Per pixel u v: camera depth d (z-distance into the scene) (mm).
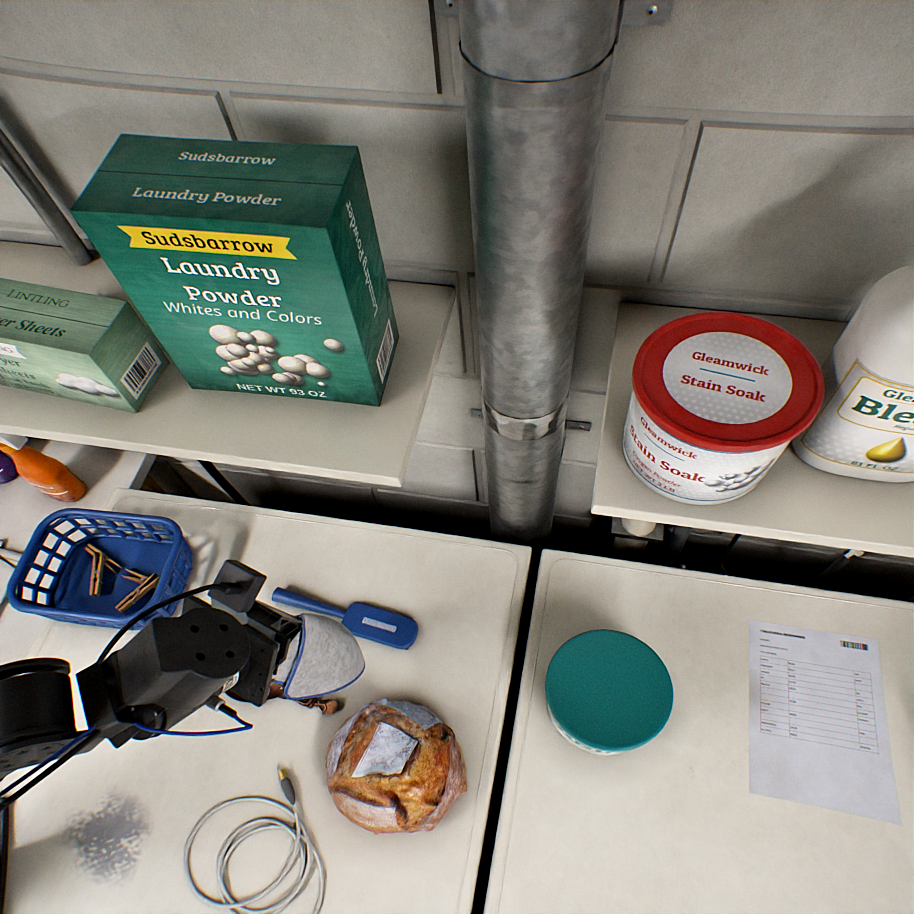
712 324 613
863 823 890
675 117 600
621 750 859
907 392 540
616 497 661
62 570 1121
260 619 647
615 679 900
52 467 1217
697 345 601
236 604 605
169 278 602
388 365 745
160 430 729
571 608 1051
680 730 955
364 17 570
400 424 718
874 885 859
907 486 652
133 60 644
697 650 1010
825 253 688
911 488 650
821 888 858
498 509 1079
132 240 569
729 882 864
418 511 1407
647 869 874
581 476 1159
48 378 721
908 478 641
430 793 877
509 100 485
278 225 531
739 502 652
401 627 1033
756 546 1269
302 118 661
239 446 714
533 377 756
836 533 631
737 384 578
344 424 722
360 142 673
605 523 1299
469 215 725
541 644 1025
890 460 618
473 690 996
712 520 644
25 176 757
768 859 874
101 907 889
